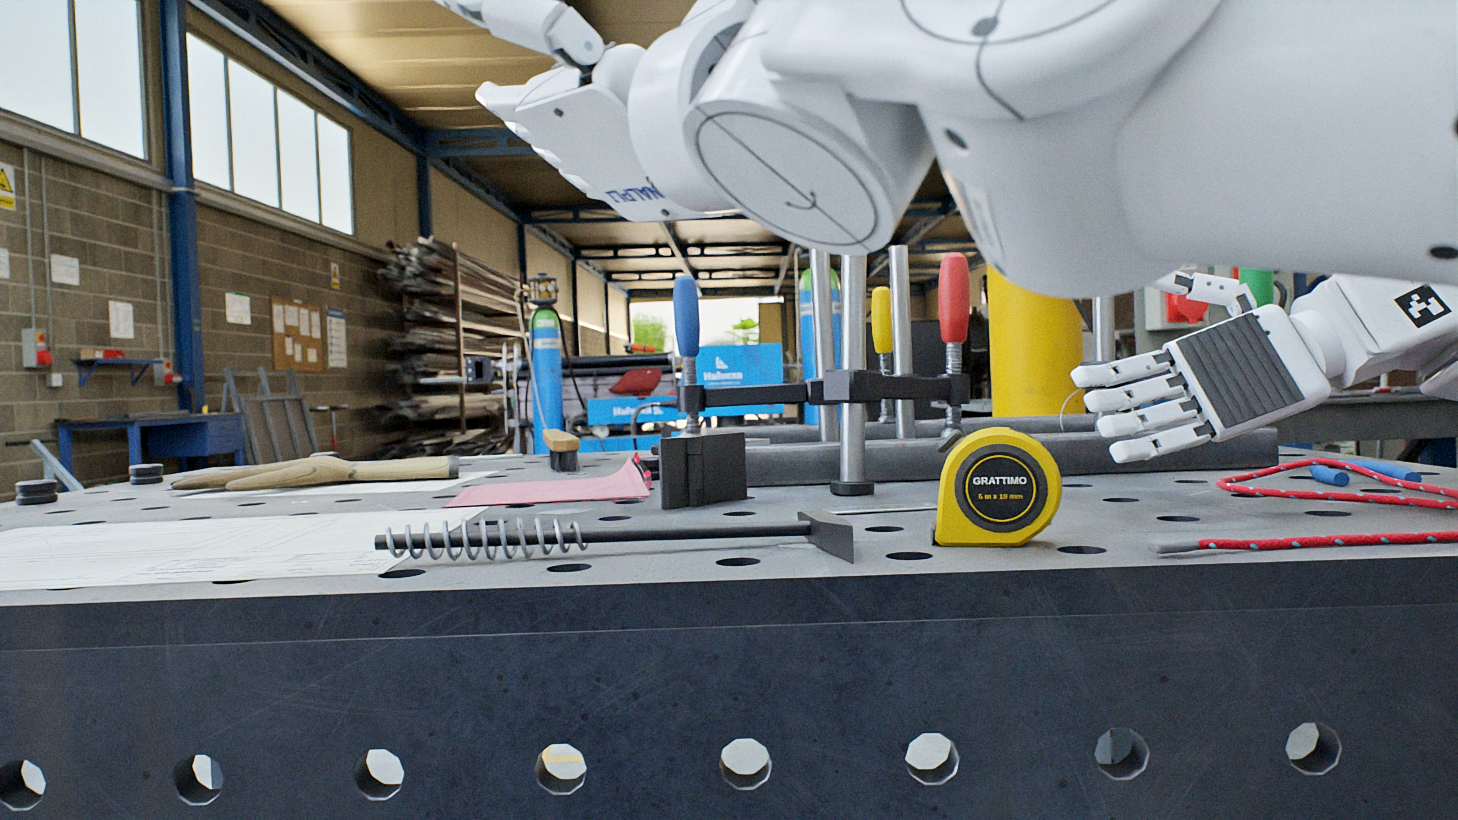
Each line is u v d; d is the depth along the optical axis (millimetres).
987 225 271
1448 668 504
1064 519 671
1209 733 508
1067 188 240
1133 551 548
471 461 1440
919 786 514
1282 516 647
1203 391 687
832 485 856
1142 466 931
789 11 256
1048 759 511
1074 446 933
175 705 526
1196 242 242
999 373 2949
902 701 513
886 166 279
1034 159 234
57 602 531
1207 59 211
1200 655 508
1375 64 193
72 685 528
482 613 520
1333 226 211
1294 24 203
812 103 267
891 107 274
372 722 523
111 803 528
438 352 13212
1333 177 203
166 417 6965
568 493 940
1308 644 506
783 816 516
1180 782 509
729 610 515
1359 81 194
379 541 589
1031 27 211
